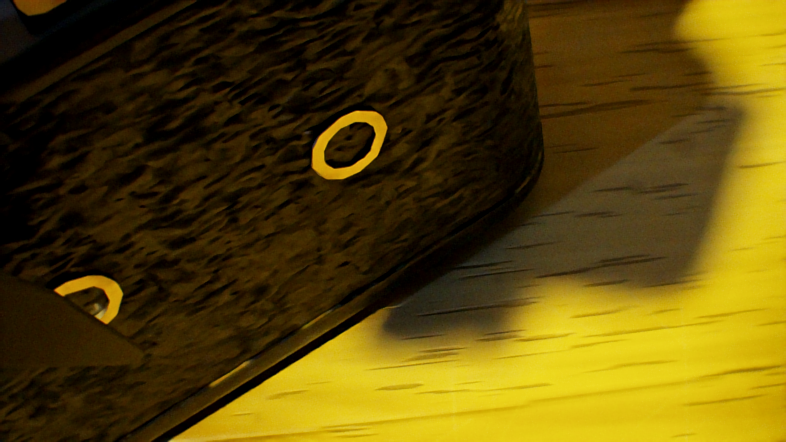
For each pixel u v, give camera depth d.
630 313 0.128
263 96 0.095
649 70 0.146
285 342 0.123
